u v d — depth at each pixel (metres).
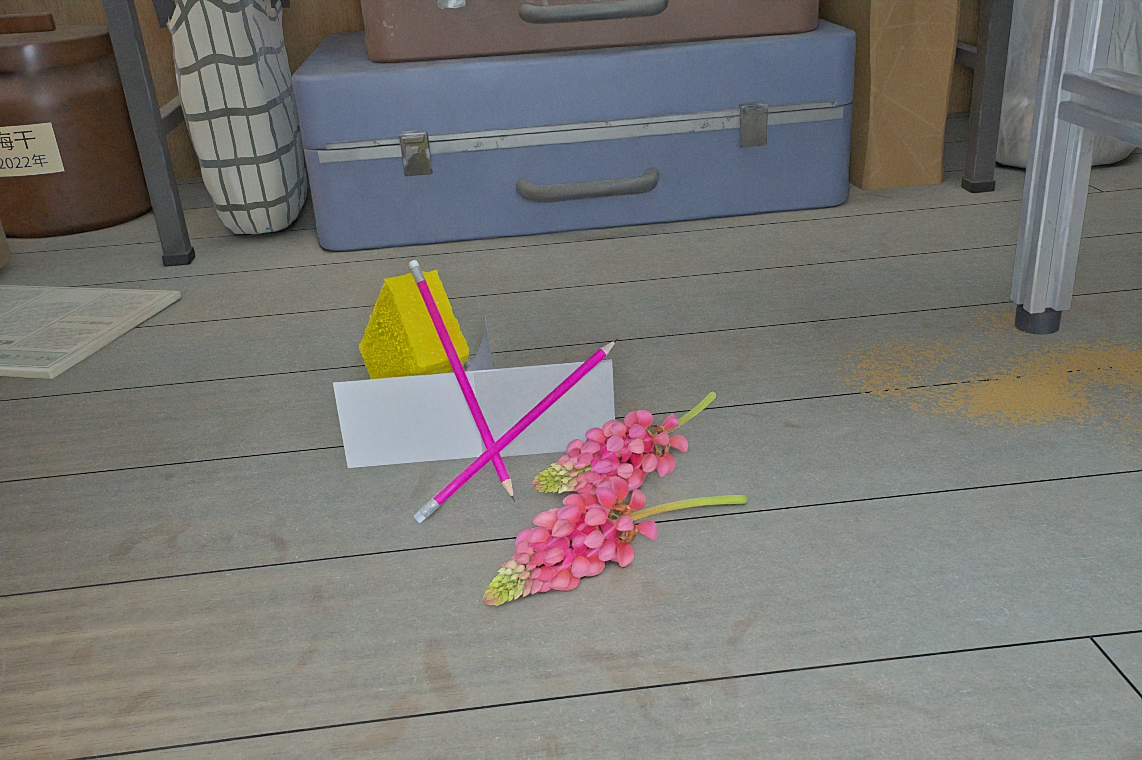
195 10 1.177
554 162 1.221
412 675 0.562
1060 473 0.704
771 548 0.646
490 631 0.591
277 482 0.758
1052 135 0.836
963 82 1.691
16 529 0.723
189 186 1.578
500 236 1.252
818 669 0.547
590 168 1.228
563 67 1.178
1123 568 0.609
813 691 0.533
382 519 0.704
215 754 0.520
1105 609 0.577
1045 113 0.849
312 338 1.003
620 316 1.005
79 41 1.317
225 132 1.229
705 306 1.015
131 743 0.531
